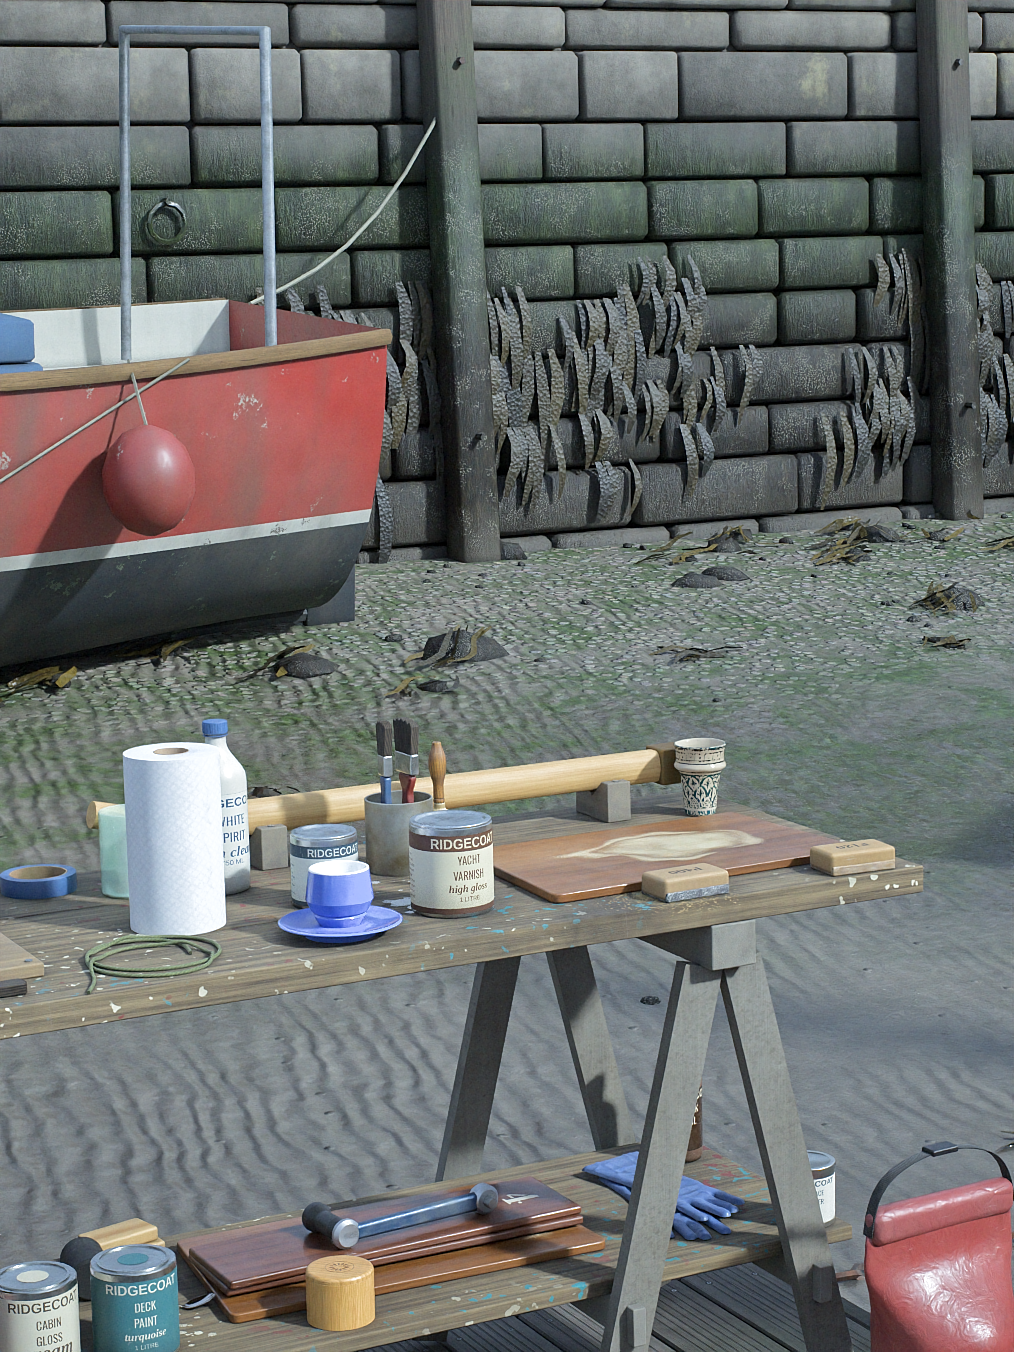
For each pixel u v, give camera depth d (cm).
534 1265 386.5
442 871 363.2
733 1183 417.1
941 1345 369.8
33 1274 354.8
